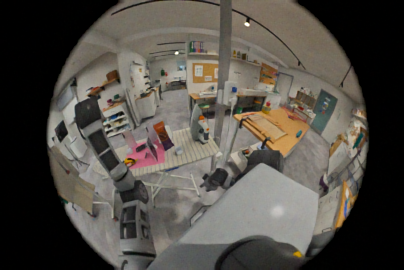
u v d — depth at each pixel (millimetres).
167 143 582
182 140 679
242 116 960
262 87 3170
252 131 804
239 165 1295
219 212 83
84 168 878
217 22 930
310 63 1082
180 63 5353
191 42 1332
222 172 399
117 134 2025
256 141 1978
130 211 148
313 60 808
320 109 2056
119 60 1055
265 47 1766
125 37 652
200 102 2648
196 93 2236
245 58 1980
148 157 536
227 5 137
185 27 1096
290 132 808
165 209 899
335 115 1270
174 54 3889
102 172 364
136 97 2213
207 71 2108
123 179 183
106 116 1519
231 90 425
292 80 2979
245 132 2235
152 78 5167
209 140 687
